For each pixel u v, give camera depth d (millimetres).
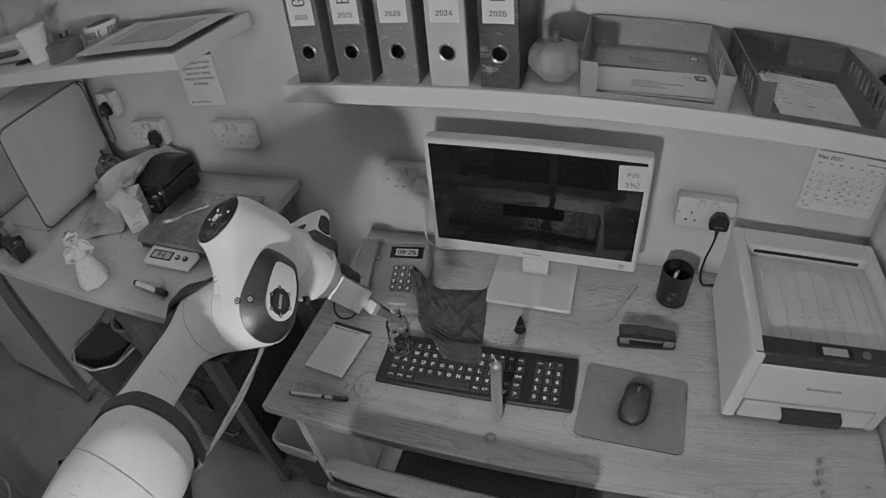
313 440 1302
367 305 785
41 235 1461
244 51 1312
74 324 2013
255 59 1320
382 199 1521
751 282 1014
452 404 1113
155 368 544
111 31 1260
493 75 880
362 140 1403
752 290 997
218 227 573
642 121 841
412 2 841
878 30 838
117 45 1105
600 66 940
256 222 598
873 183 1043
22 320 1673
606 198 1116
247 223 587
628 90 845
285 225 640
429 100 932
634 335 1160
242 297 561
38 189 1410
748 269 1044
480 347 1198
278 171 1564
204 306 584
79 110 1517
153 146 1653
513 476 1258
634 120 845
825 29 881
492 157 1133
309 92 989
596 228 1175
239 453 1834
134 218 1386
